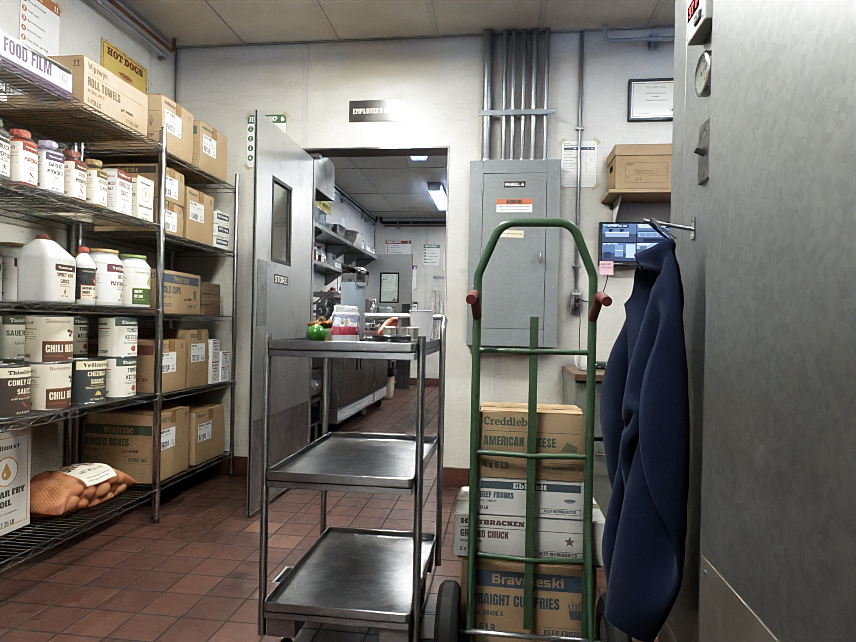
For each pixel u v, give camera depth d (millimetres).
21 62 2016
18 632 1799
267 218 2992
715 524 864
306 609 1547
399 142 3558
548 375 3448
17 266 2168
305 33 3517
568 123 3431
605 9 3182
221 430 3556
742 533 768
